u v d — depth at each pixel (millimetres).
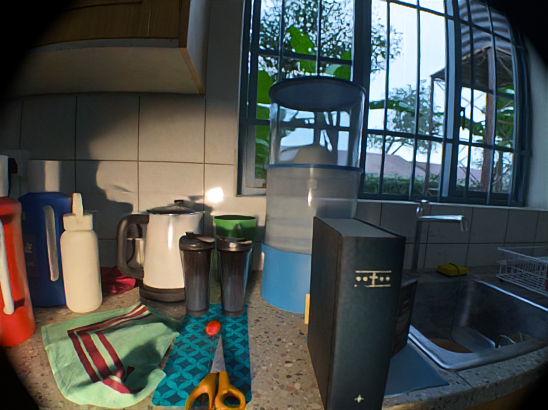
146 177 798
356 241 275
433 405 342
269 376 389
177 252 627
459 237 988
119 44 475
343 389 300
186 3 481
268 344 473
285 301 610
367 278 280
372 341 291
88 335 423
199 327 514
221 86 801
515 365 394
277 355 442
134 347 407
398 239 278
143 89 732
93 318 508
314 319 414
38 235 505
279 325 542
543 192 1094
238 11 775
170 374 374
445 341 671
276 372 399
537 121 1102
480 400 358
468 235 993
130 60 541
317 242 405
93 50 480
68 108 734
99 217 793
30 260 506
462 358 427
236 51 793
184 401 325
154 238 622
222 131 813
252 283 770
